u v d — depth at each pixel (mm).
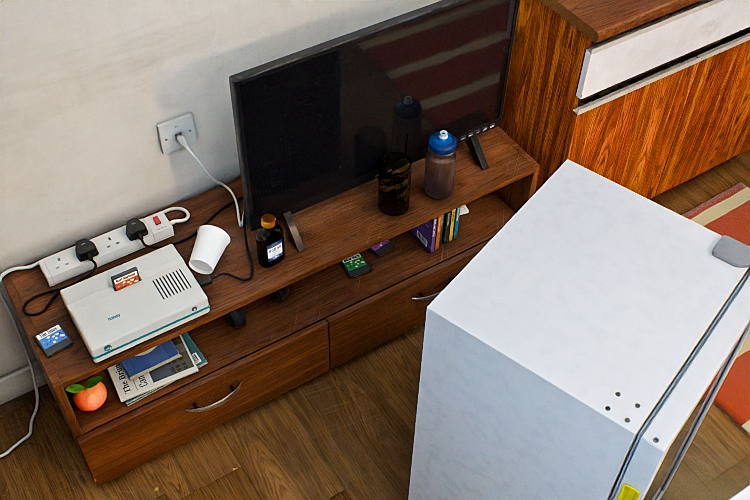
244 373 2288
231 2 2049
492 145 2490
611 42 2216
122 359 2032
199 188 2368
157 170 2251
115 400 2186
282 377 2394
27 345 2398
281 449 2398
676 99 2564
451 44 2147
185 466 2362
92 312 2028
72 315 2025
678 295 1649
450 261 2489
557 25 2267
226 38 2106
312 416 2464
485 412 1708
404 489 2330
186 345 2275
